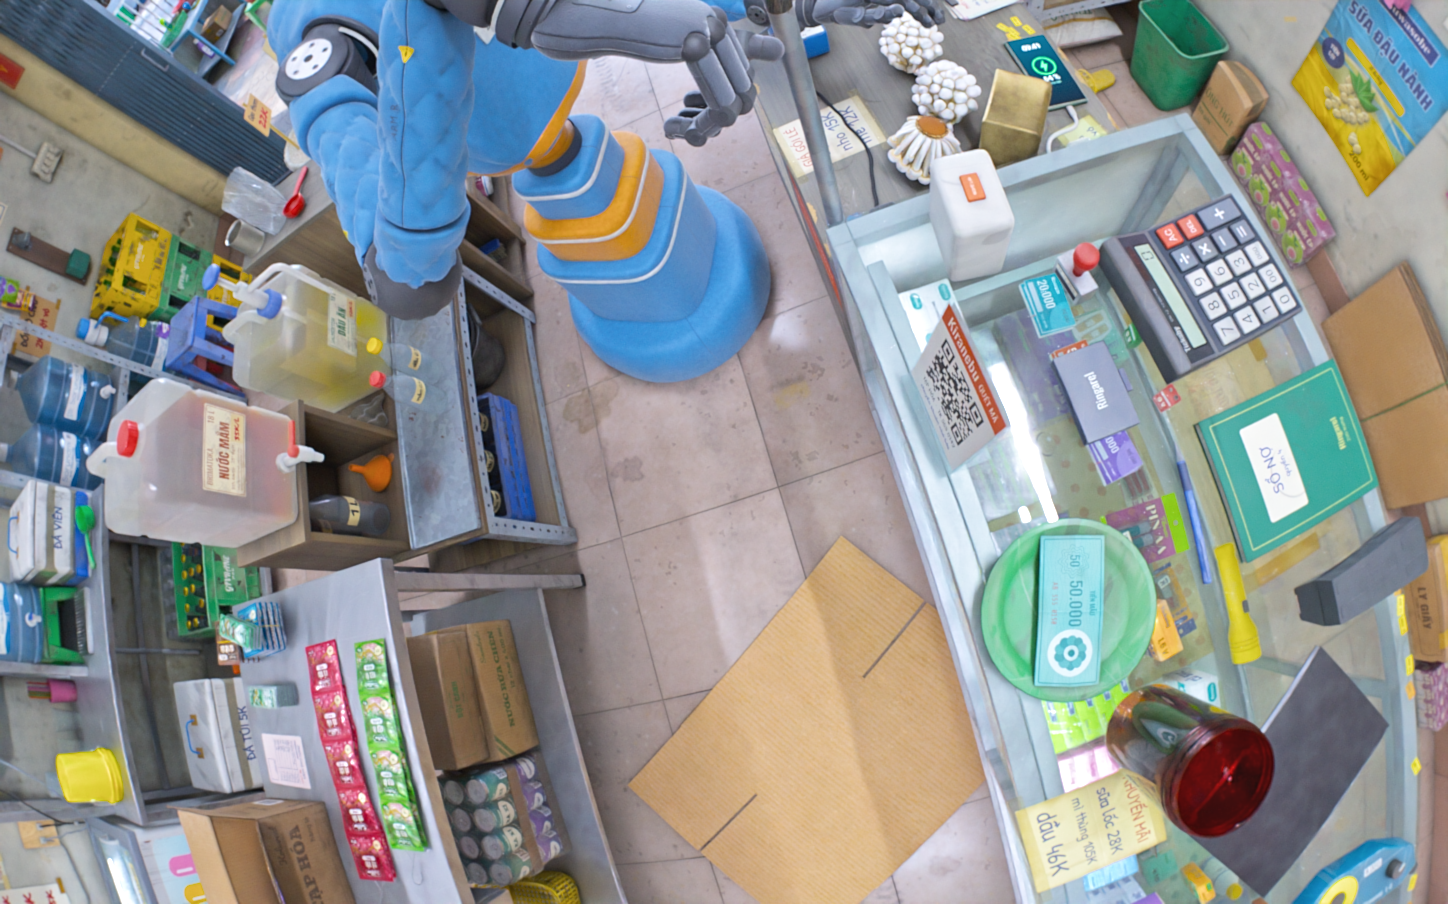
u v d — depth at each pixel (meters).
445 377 1.408
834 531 1.482
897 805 1.268
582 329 1.629
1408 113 0.651
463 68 0.345
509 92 0.798
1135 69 1.461
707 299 1.525
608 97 2.050
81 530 1.248
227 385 2.226
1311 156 1.054
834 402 1.558
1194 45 1.302
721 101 0.340
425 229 0.430
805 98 0.475
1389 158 0.770
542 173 1.103
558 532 1.588
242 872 0.747
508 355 1.791
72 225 1.693
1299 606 0.423
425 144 0.372
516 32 0.314
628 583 1.600
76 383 1.477
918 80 0.792
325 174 0.525
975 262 0.564
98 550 1.261
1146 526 0.694
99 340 1.691
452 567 1.680
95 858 0.997
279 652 0.963
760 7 0.747
